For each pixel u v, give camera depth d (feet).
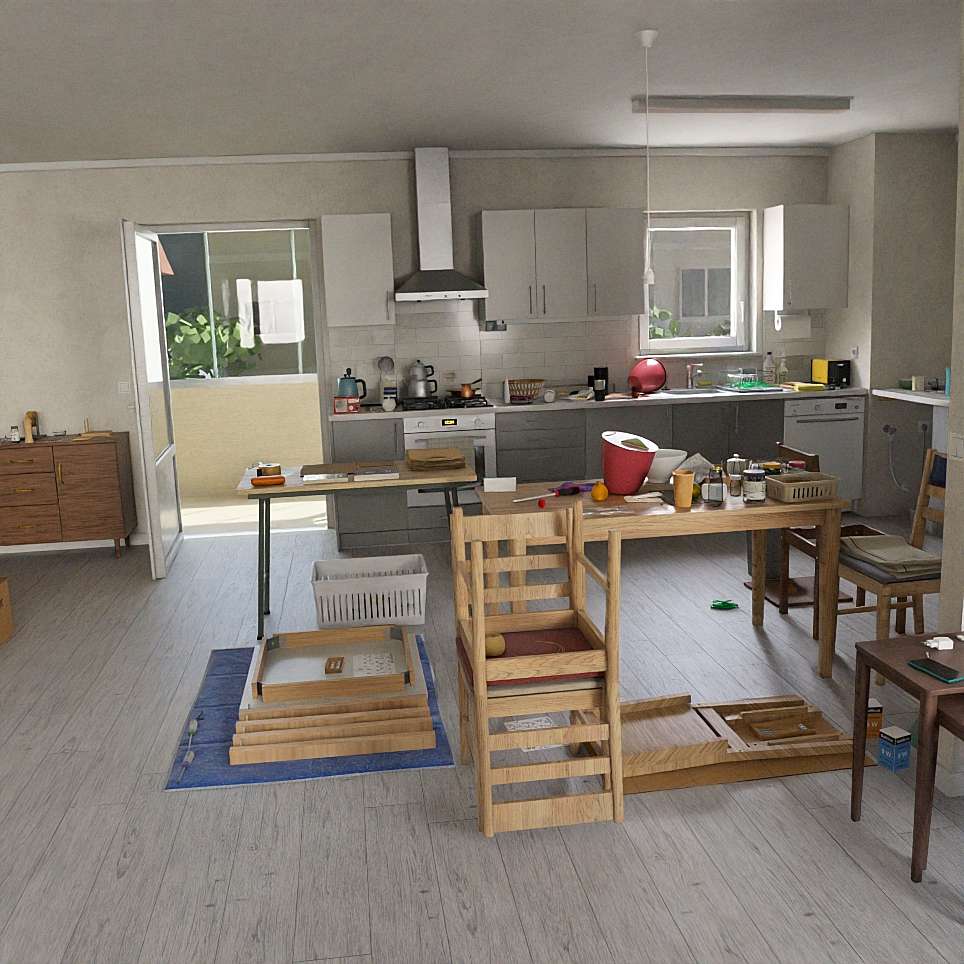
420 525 21.029
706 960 7.533
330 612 15.663
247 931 8.108
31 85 13.711
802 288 22.203
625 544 20.625
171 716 12.596
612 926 8.015
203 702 12.994
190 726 12.029
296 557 20.553
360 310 20.949
